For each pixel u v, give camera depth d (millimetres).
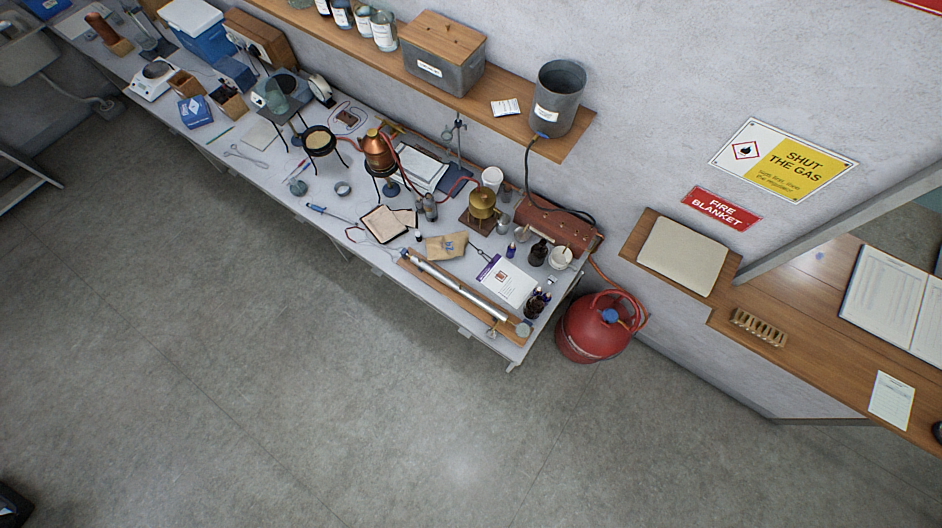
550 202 1624
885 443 1935
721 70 839
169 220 2569
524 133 1096
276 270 2403
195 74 2004
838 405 1540
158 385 2146
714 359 1840
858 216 875
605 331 1709
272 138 1813
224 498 1919
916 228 2397
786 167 916
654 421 2004
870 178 831
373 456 1975
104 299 2358
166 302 2339
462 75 1082
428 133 1773
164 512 1902
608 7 875
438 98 1164
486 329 1432
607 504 1865
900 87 688
